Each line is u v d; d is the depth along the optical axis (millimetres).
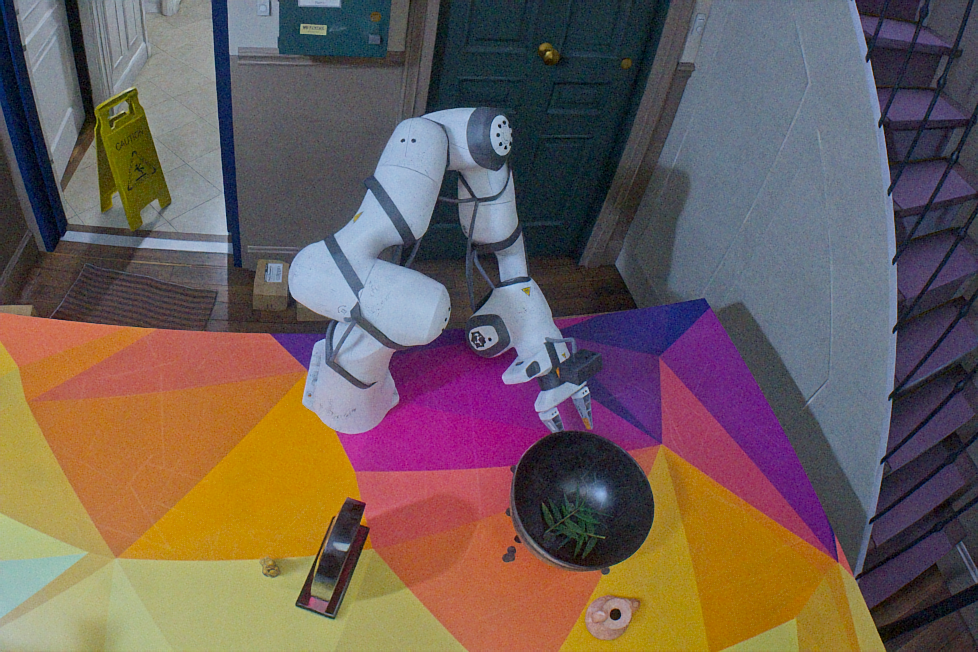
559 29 1816
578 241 2297
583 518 695
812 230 1150
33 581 608
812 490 622
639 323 1081
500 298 928
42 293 2106
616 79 1902
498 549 686
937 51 1093
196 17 4837
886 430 724
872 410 781
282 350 1069
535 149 2052
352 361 812
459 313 2084
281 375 1015
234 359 1046
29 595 585
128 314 2044
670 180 1907
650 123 1901
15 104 2006
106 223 2516
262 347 1075
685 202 1796
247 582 654
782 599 461
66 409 910
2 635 514
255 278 2132
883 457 696
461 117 916
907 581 585
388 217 805
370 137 1971
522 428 889
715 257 1582
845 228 1025
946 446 794
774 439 751
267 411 942
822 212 1120
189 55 4154
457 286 2214
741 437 779
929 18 1249
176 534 719
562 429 804
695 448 785
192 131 3243
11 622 537
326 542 572
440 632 572
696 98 1769
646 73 1832
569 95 1943
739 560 560
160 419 913
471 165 913
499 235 952
